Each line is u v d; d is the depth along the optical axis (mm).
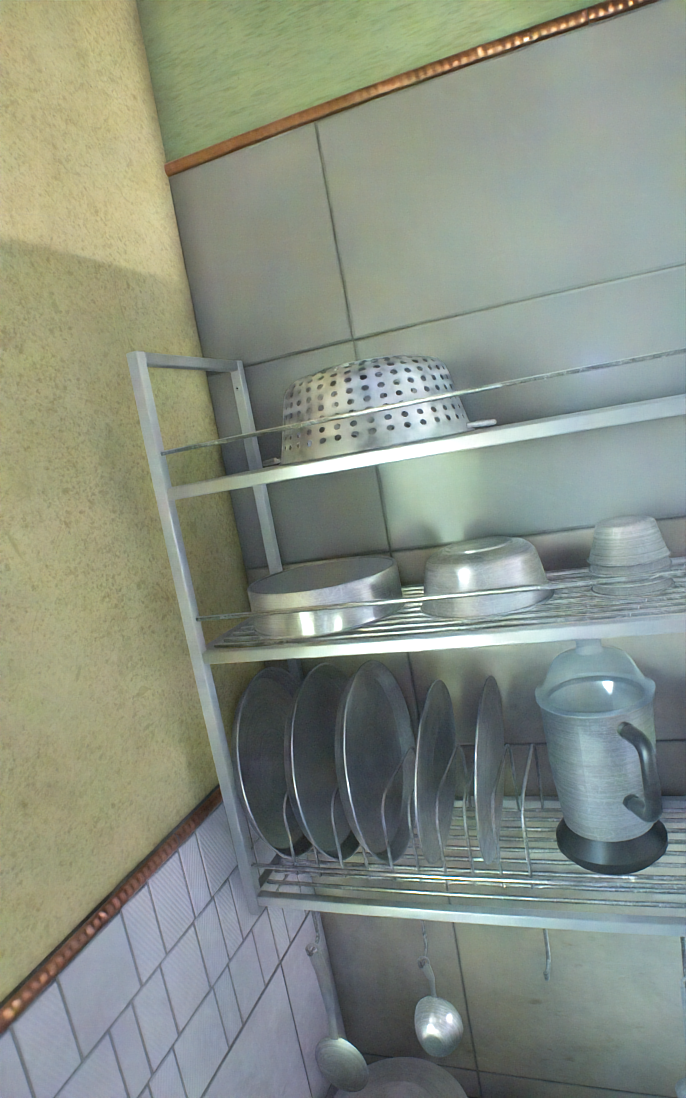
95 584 770
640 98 777
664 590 724
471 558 767
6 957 597
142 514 863
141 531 858
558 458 890
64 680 709
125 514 833
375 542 1001
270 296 984
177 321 988
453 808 998
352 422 943
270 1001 981
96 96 864
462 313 898
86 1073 651
